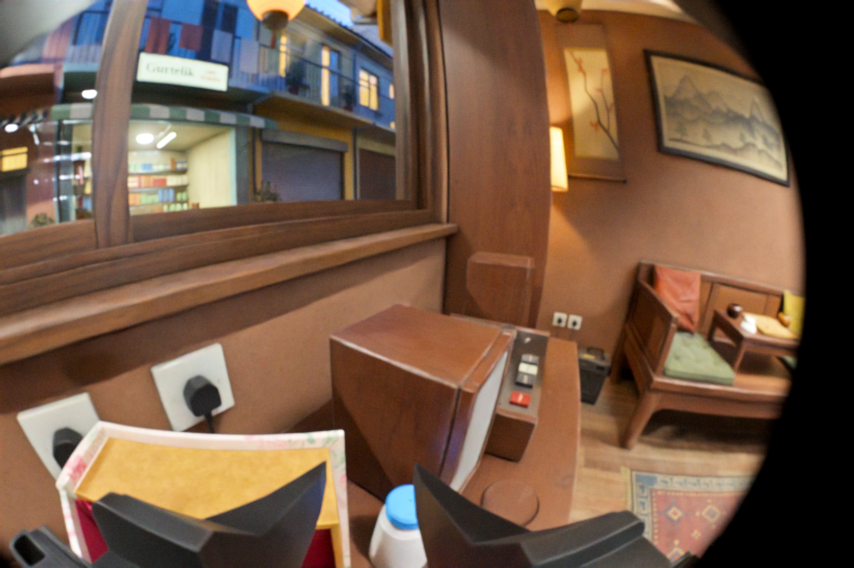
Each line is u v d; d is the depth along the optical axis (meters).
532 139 0.636
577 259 1.545
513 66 0.608
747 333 0.472
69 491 0.073
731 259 0.773
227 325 0.321
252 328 0.351
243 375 0.346
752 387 0.370
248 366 0.351
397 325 0.298
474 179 0.763
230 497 0.105
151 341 0.247
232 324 0.327
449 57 0.710
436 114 0.780
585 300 1.544
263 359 0.370
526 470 0.289
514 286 0.568
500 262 0.582
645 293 1.093
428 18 0.702
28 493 0.108
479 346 0.245
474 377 0.199
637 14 0.793
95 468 0.097
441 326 0.291
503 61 0.620
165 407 0.252
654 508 0.478
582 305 1.561
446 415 0.201
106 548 0.069
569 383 0.454
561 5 0.862
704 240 0.920
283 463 0.131
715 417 0.676
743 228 0.672
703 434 0.641
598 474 0.794
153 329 0.249
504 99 0.653
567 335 1.650
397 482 0.252
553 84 1.379
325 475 0.096
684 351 0.791
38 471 0.128
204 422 0.301
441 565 0.053
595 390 1.240
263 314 0.363
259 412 0.372
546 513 0.216
